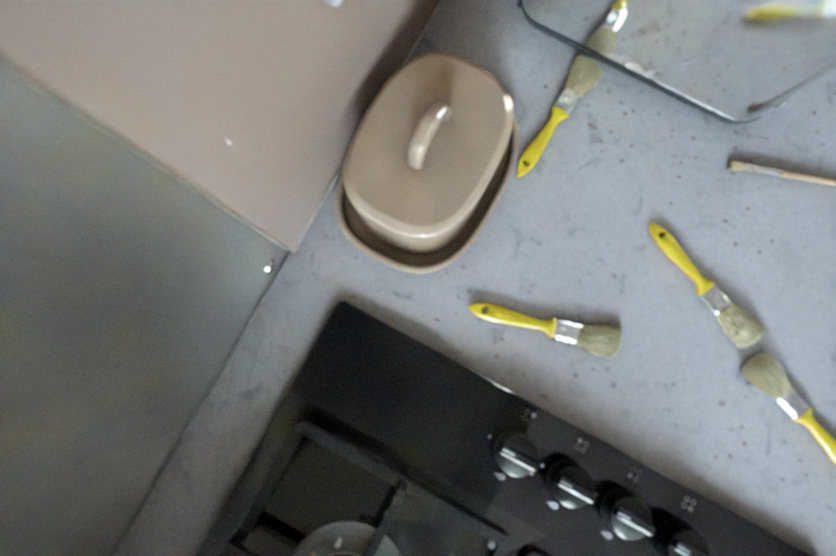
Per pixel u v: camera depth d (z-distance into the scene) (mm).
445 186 390
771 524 442
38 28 150
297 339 464
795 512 444
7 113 157
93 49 170
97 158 199
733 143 490
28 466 260
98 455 323
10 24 143
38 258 197
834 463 449
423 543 432
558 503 437
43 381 237
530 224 478
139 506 440
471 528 425
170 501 444
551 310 468
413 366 453
